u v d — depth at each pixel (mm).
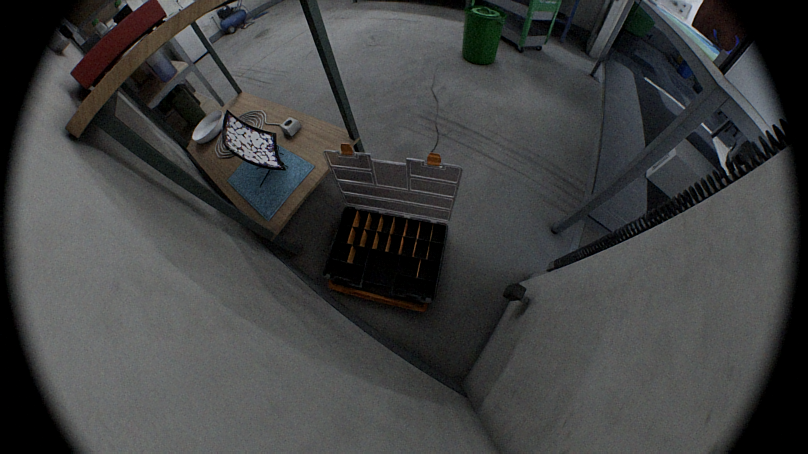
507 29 1339
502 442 283
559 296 453
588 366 238
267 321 289
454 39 1528
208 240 369
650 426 94
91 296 70
